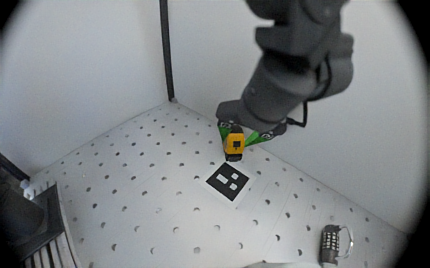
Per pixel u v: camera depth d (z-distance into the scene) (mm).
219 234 214
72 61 242
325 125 231
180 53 407
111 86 355
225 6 241
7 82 147
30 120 211
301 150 295
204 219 235
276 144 339
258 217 237
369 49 125
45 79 210
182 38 369
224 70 337
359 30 123
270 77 94
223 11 250
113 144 375
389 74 118
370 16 103
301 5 52
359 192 220
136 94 436
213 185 291
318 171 283
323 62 92
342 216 218
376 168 179
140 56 380
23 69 164
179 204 255
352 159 212
